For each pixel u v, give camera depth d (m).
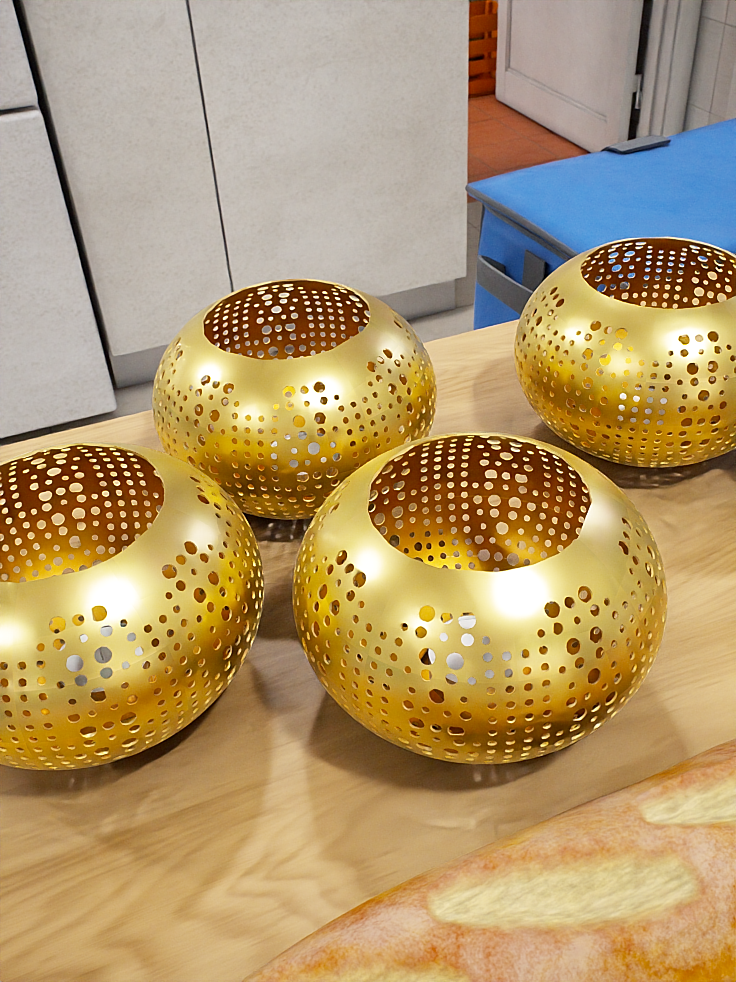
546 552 0.428
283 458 0.427
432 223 2.357
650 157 0.880
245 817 0.358
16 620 0.319
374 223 2.298
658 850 0.282
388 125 2.177
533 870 0.282
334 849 0.346
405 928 0.269
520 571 0.317
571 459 0.365
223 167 2.091
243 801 0.364
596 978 0.261
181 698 0.340
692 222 0.765
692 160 0.866
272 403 0.424
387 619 0.319
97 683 0.321
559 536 0.425
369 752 0.378
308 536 0.365
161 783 0.372
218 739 0.387
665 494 0.493
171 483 0.364
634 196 0.807
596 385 0.455
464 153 2.285
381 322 0.458
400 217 2.315
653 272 0.552
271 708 0.397
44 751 0.329
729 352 0.444
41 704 0.319
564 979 0.259
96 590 0.325
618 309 0.455
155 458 0.378
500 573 0.316
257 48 1.983
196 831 0.355
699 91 3.057
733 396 0.447
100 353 2.118
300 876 0.339
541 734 0.322
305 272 2.302
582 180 0.841
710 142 0.903
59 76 1.878
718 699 0.390
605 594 0.322
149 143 2.007
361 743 0.382
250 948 0.320
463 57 2.156
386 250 2.350
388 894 0.287
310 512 0.454
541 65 3.613
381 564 0.327
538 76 3.652
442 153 2.264
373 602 0.323
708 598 0.435
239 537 0.370
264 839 0.351
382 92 2.131
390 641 0.318
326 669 0.340
